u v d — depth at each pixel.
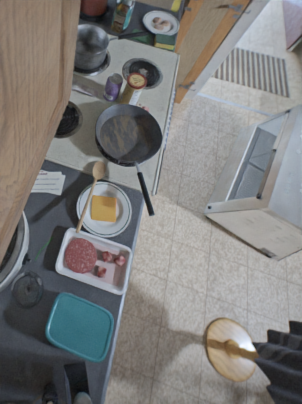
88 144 1.053
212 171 2.041
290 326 1.150
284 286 1.697
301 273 1.739
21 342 0.750
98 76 1.219
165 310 1.598
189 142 2.148
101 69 1.235
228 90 2.429
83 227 0.905
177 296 1.636
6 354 0.736
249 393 1.442
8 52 0.202
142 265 1.705
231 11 1.604
